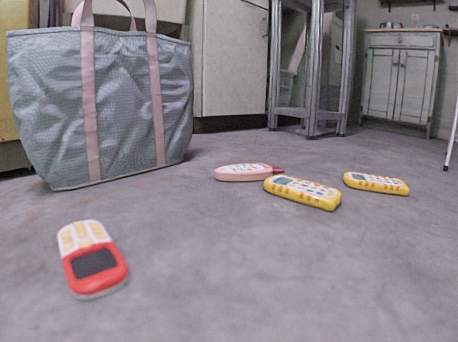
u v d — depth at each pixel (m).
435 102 1.499
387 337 0.170
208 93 1.080
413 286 0.226
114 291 0.229
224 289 0.244
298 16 1.453
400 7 1.660
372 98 1.751
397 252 0.292
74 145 0.454
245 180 0.553
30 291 0.206
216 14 0.974
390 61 1.553
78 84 0.432
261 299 0.230
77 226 0.305
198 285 0.248
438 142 1.449
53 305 0.196
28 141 0.400
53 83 0.397
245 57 1.155
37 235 0.309
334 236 0.341
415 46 1.365
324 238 0.337
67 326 0.177
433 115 1.535
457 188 0.534
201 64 1.031
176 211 0.413
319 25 0.933
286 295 0.234
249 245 0.323
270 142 1.024
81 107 0.450
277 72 1.234
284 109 1.221
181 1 0.882
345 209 0.426
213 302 0.226
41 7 0.909
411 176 0.630
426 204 0.440
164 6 0.847
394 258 0.280
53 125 0.419
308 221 0.386
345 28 1.087
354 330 0.184
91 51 0.431
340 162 0.750
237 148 0.892
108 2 0.709
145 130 0.564
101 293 0.218
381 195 0.490
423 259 0.270
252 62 1.195
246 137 1.122
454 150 1.171
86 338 0.169
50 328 0.170
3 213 0.358
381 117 1.722
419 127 1.564
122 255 0.289
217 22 0.991
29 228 0.323
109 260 0.256
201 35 0.984
